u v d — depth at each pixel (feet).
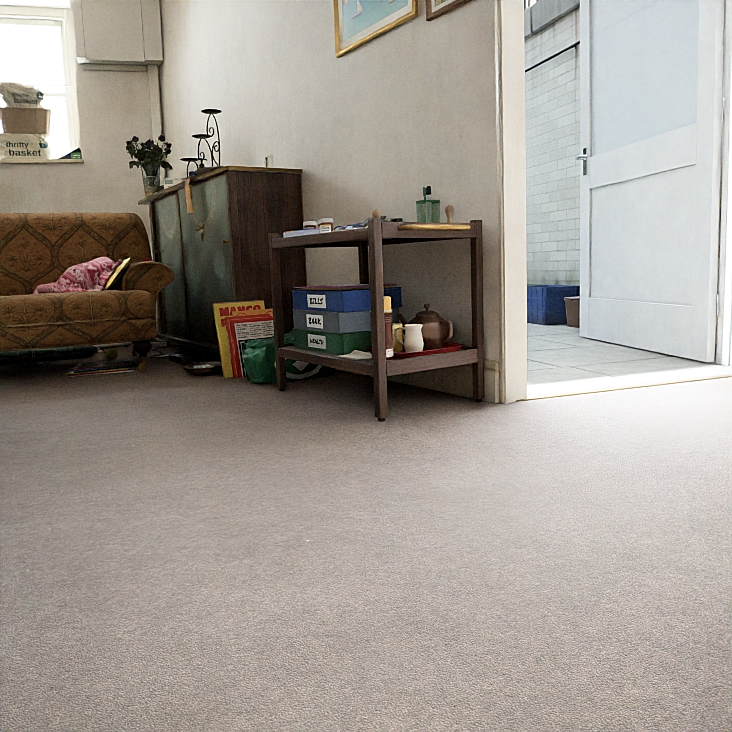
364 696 2.334
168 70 14.736
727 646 2.526
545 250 16.832
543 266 16.982
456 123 7.205
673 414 6.296
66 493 4.661
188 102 13.906
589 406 6.784
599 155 11.520
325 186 9.650
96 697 2.369
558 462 4.959
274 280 8.055
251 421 6.700
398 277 8.422
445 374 7.775
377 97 8.346
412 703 2.286
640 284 10.633
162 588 3.199
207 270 10.665
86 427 6.696
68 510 4.317
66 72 15.741
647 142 10.094
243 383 8.972
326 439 5.890
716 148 8.662
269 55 10.635
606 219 11.527
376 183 8.582
